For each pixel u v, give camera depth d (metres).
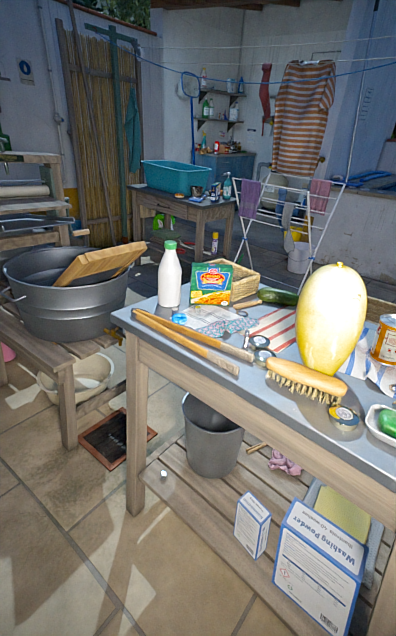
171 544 1.367
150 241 3.620
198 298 1.174
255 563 1.142
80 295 1.471
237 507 1.151
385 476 0.681
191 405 1.423
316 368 0.864
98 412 1.880
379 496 0.749
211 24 5.264
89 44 3.274
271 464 1.428
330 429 0.753
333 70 2.523
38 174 4.055
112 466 1.607
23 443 1.699
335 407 0.783
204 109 5.426
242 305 1.187
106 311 1.587
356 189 3.756
